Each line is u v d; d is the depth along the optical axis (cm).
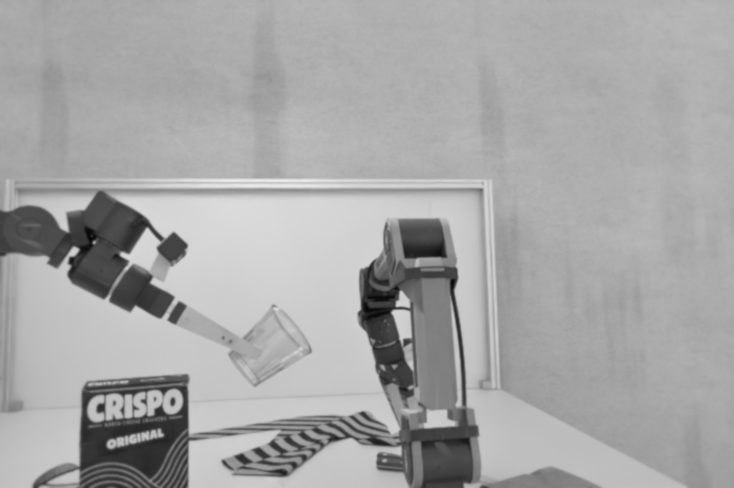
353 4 199.9
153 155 187.7
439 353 64.0
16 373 161.3
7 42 185.6
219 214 172.5
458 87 201.6
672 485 91.1
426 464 60.3
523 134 202.8
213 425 137.7
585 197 203.3
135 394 83.1
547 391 195.6
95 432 81.2
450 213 182.0
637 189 205.8
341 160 194.6
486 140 201.0
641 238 204.4
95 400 81.2
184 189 171.6
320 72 196.5
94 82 187.6
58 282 164.9
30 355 162.2
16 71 185.1
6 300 160.5
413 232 70.4
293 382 171.0
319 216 176.4
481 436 122.7
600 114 206.8
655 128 208.8
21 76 185.1
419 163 197.6
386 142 196.9
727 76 214.0
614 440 196.7
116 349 165.3
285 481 97.3
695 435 200.1
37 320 163.2
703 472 199.3
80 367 163.6
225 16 194.5
